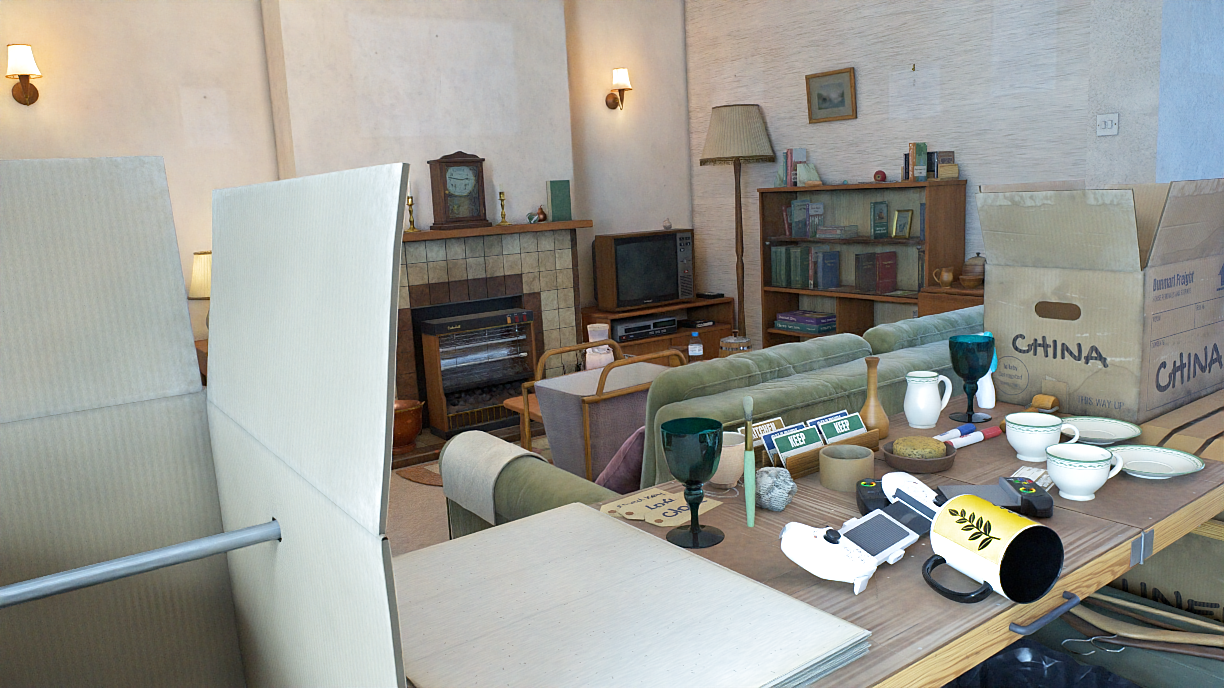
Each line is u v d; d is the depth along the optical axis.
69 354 0.877
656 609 0.898
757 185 5.221
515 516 1.829
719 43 5.315
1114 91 3.506
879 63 4.404
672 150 5.592
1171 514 1.131
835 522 1.159
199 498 0.951
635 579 0.970
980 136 4.013
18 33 3.545
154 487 0.923
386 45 4.148
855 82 4.541
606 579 0.973
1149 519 1.109
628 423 2.166
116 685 0.921
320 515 0.622
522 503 1.796
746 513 1.158
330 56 4.002
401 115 4.228
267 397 0.736
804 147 4.884
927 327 2.053
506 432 4.296
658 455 1.608
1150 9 3.352
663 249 5.100
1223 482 1.225
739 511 1.216
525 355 4.494
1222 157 3.784
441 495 3.562
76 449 0.877
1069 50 3.629
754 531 1.143
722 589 0.935
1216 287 1.628
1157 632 1.639
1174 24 3.390
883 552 1.000
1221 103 3.722
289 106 3.922
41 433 0.858
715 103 5.417
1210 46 3.602
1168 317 1.525
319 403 0.624
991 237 1.666
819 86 4.704
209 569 0.965
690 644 0.824
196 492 0.949
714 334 5.375
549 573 0.996
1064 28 3.632
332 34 3.996
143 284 0.924
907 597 0.941
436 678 0.787
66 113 3.676
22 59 3.444
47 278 0.875
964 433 1.493
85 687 0.904
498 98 4.518
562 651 0.823
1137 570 1.983
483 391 4.407
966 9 3.979
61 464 0.870
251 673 0.956
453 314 4.487
